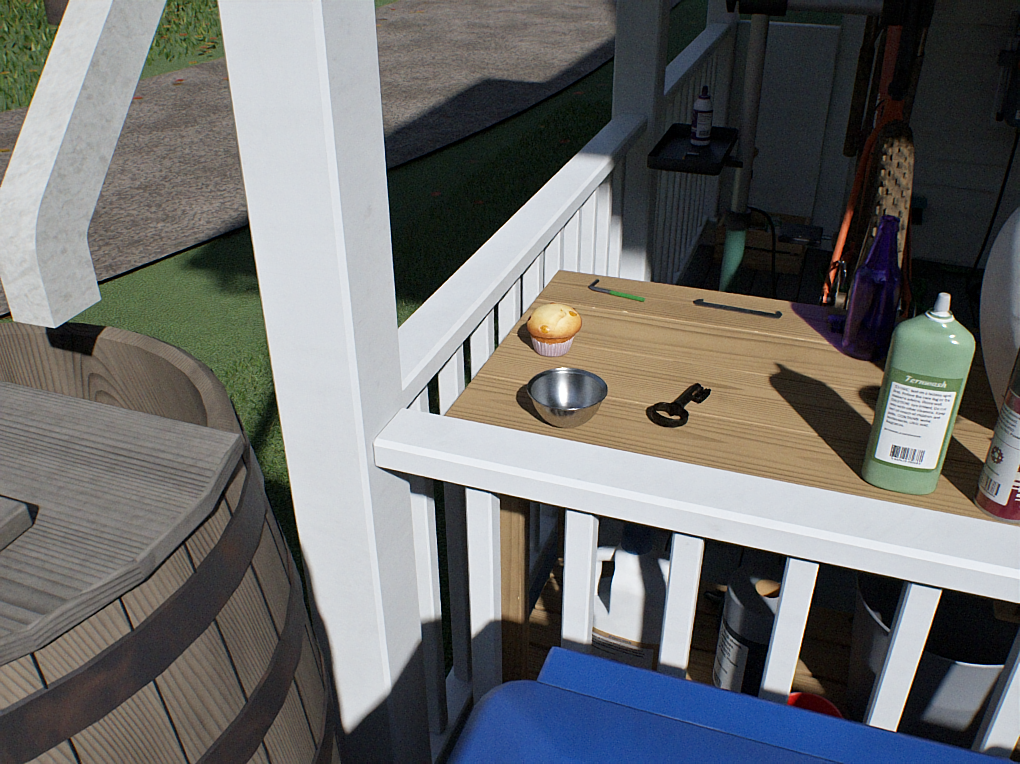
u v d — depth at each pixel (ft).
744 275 11.862
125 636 1.797
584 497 3.164
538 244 5.151
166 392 2.702
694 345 4.341
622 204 7.409
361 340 3.200
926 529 2.905
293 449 3.485
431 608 4.751
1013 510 3.149
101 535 1.820
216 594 2.019
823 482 3.401
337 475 3.468
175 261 12.524
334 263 2.998
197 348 10.323
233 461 2.096
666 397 3.938
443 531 7.525
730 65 11.533
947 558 2.794
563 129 17.942
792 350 4.289
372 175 3.070
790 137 11.894
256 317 10.986
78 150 2.363
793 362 4.190
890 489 3.335
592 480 3.159
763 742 2.373
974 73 10.915
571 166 6.229
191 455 2.060
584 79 21.967
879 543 2.858
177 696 1.931
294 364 3.274
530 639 5.287
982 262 11.934
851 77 11.395
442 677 5.087
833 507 3.011
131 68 2.492
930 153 11.530
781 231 6.913
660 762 2.240
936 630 4.909
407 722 4.294
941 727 4.267
